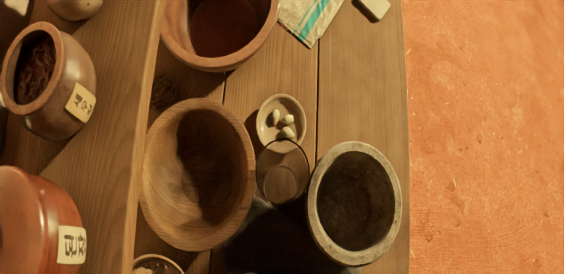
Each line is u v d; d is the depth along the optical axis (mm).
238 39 716
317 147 684
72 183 326
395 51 724
